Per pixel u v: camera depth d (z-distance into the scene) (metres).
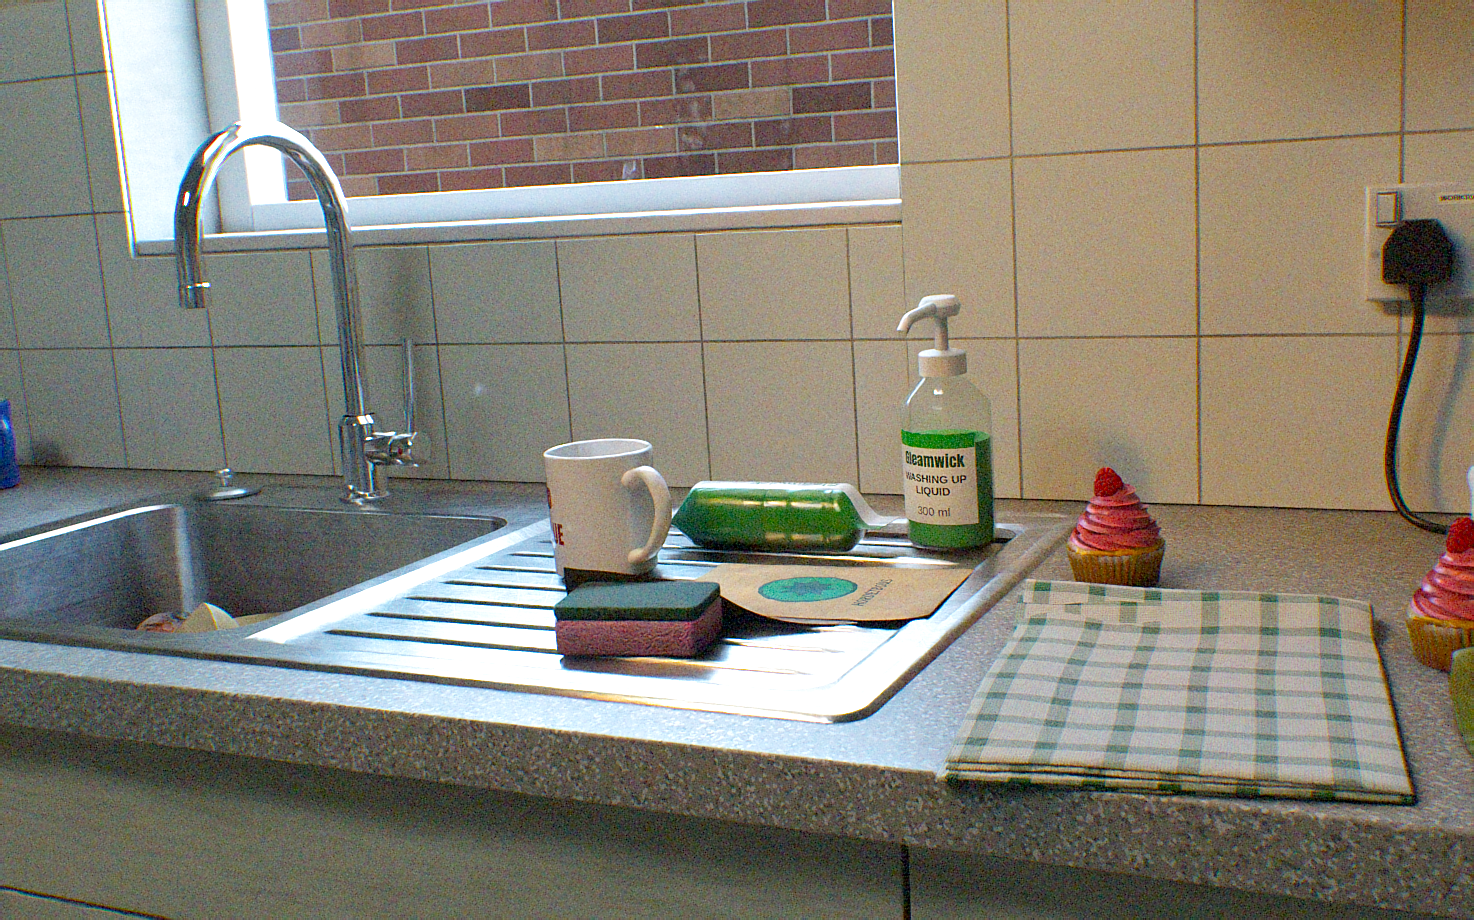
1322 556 1.111
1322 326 1.226
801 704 0.855
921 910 0.819
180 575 1.567
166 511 1.559
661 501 1.135
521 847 0.924
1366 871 0.677
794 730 0.825
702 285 1.448
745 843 0.857
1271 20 1.199
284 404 1.687
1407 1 1.158
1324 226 1.211
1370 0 1.168
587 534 1.156
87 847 1.088
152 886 1.067
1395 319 1.202
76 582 1.477
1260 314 1.244
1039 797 0.735
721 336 1.449
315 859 0.997
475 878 0.944
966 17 1.298
